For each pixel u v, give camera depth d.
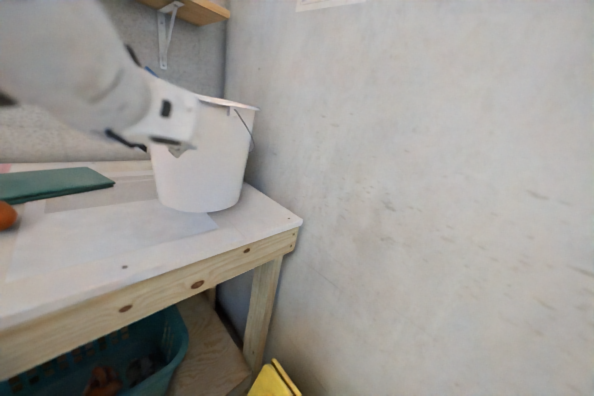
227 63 0.839
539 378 0.336
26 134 0.585
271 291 0.711
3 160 0.576
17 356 0.271
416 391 0.483
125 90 0.188
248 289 0.991
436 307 0.428
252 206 0.608
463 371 0.410
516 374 0.355
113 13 0.605
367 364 0.569
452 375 0.425
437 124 0.382
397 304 0.485
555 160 0.293
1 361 0.262
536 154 0.305
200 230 0.460
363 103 0.473
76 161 0.675
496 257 0.352
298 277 0.721
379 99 0.448
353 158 0.510
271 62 0.662
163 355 0.854
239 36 0.759
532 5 0.288
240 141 0.503
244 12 0.720
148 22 0.661
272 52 0.653
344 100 0.505
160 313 0.871
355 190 0.519
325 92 0.539
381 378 0.545
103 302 0.317
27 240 0.349
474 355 0.394
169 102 0.239
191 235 0.439
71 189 0.490
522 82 0.304
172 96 0.243
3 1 0.100
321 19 0.517
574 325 0.303
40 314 0.267
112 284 0.312
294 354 0.803
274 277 0.689
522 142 0.312
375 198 0.486
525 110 0.306
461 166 0.367
